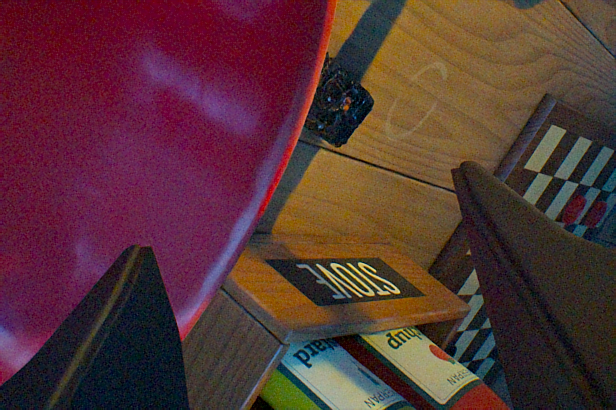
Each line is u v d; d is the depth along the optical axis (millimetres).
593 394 68
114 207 333
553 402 80
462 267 936
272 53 303
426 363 684
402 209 806
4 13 338
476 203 107
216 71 315
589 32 902
